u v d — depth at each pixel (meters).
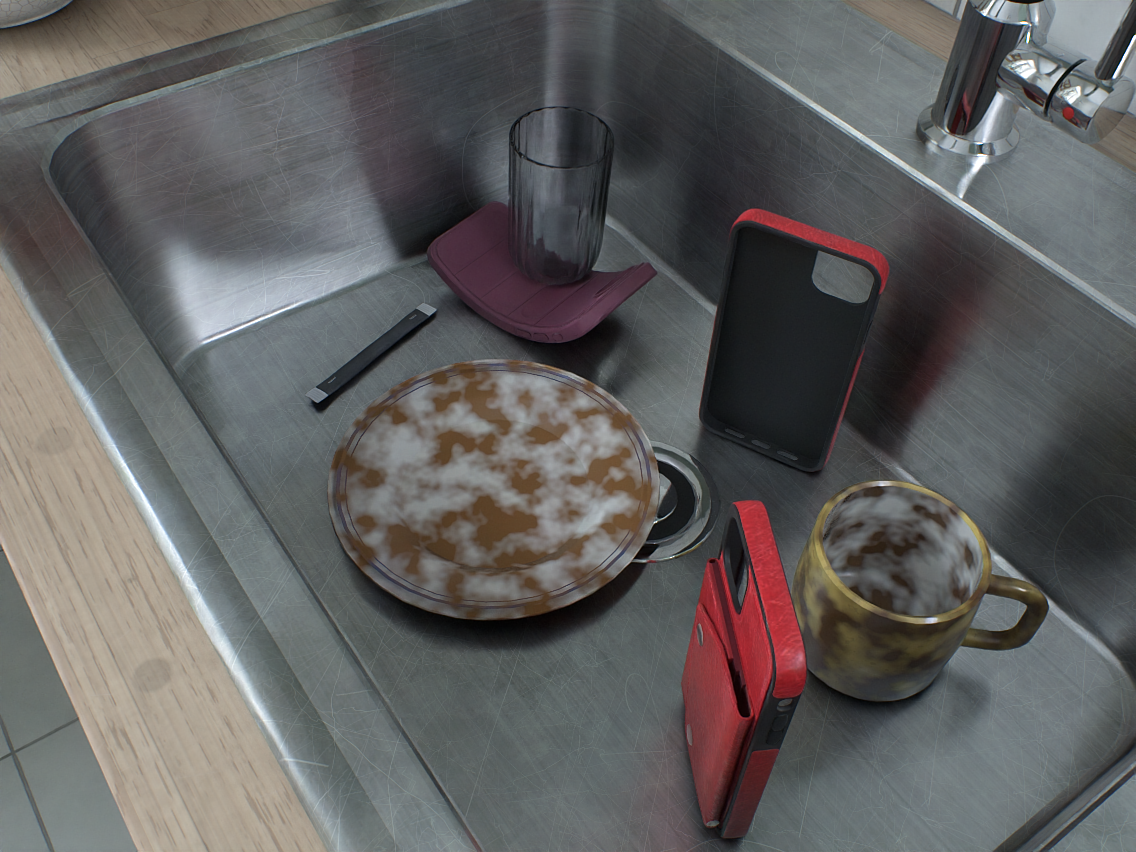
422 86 0.697
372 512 0.610
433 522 0.618
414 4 0.670
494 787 0.522
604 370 0.708
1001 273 0.546
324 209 0.708
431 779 0.345
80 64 0.620
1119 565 0.554
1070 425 0.546
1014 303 0.546
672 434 0.673
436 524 0.617
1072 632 0.587
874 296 0.545
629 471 0.633
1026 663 0.573
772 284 0.586
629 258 0.783
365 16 0.659
